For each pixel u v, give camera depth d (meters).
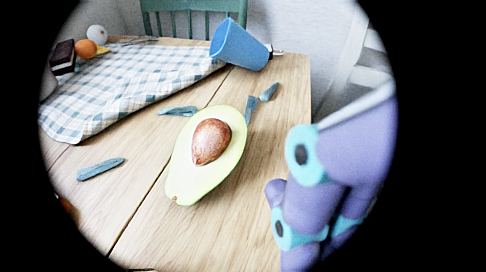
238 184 0.162
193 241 0.127
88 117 0.243
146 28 0.567
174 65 0.347
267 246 0.121
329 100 0.474
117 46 0.466
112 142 0.206
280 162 0.176
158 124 0.226
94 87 0.306
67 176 0.170
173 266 0.113
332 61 0.485
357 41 0.349
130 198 0.154
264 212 0.141
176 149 0.162
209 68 0.294
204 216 0.141
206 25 0.497
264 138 0.200
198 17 0.563
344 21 0.393
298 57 0.354
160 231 0.133
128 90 0.286
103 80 0.323
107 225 0.134
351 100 0.543
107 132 0.219
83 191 0.158
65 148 0.200
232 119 0.166
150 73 0.329
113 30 0.669
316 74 0.538
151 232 0.132
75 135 0.214
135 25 0.693
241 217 0.139
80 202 0.148
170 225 0.136
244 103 0.249
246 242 0.125
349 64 0.390
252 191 0.156
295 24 0.459
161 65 0.351
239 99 0.257
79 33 0.533
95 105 0.264
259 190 0.156
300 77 0.295
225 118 0.168
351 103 0.550
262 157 0.182
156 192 0.159
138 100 0.236
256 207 0.145
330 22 0.413
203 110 0.179
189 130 0.170
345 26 0.401
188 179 0.145
